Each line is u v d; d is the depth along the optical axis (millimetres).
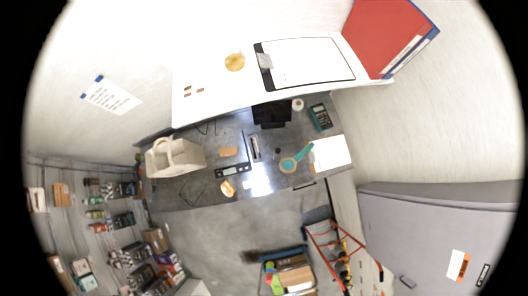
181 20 270
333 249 1454
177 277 1247
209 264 1587
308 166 943
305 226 1632
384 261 500
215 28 350
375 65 364
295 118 996
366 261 922
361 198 738
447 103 245
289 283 1165
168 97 599
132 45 251
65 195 330
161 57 366
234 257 1622
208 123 990
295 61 417
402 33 207
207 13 284
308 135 977
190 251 1614
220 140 922
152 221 1670
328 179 1659
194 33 337
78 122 327
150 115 668
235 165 904
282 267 1282
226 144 918
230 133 930
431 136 349
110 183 926
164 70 431
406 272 321
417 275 252
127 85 387
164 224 1673
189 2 224
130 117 586
